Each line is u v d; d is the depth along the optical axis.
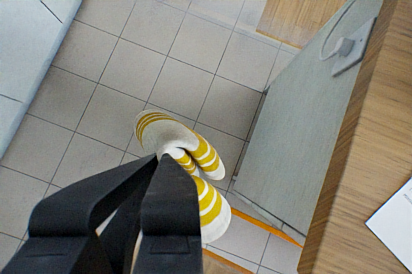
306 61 0.714
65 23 1.221
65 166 1.169
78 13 1.266
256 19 1.315
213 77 1.262
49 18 1.042
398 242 0.299
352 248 0.296
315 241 0.307
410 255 0.298
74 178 1.164
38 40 1.029
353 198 0.304
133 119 1.214
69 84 1.219
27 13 0.938
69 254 0.065
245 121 1.242
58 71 1.224
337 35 0.555
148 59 1.256
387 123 0.318
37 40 1.024
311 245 0.312
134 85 1.235
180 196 0.075
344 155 0.316
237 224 1.178
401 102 0.323
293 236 0.404
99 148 1.188
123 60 1.248
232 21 1.306
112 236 0.102
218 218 0.199
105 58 1.245
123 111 1.216
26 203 1.140
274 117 0.833
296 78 0.749
